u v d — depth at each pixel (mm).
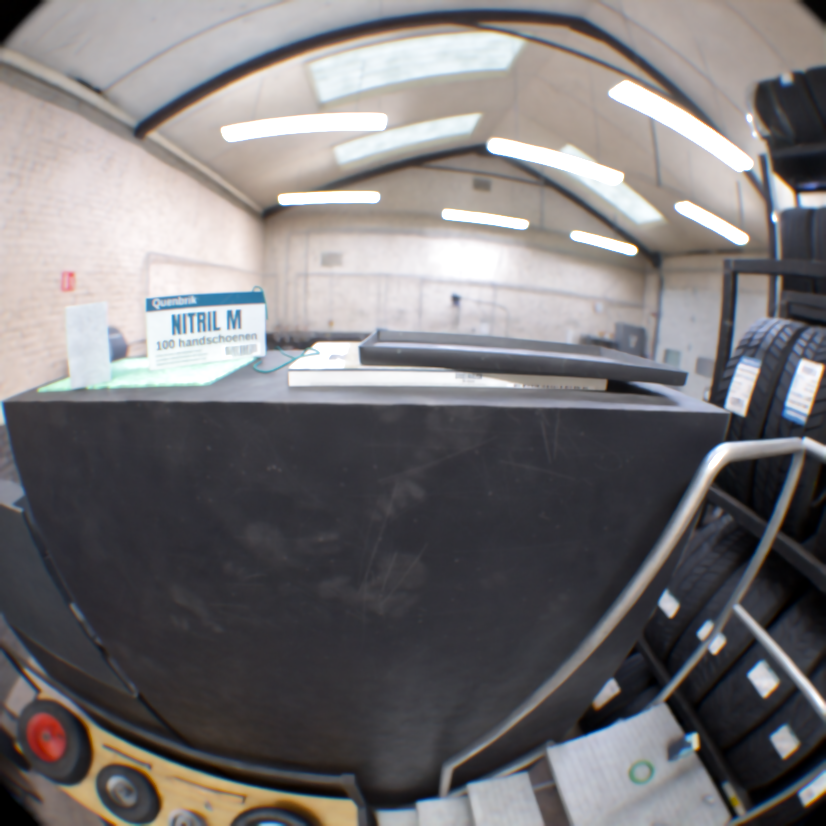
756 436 624
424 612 440
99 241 1823
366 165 5413
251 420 338
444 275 6729
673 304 6178
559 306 7141
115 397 321
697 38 1093
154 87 1388
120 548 367
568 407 372
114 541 363
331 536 388
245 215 4921
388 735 571
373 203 6145
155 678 472
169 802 362
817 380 435
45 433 303
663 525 452
